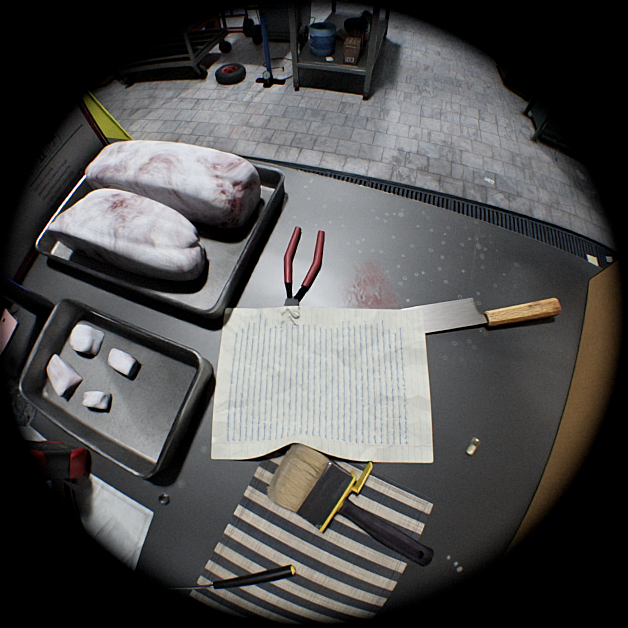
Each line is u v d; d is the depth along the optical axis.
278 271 0.438
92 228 0.363
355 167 1.648
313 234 0.461
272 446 0.329
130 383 0.375
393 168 1.642
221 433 0.353
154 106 1.976
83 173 0.504
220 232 0.463
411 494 0.321
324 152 1.700
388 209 0.477
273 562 0.296
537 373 0.371
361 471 0.333
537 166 1.668
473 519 0.308
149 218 0.375
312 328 0.401
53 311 0.366
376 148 1.709
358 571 0.290
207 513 0.319
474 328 0.398
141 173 0.398
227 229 0.465
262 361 0.386
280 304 0.417
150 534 0.307
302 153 1.701
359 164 1.657
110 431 0.352
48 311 0.407
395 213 0.474
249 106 1.906
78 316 0.411
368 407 0.362
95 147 0.506
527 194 1.571
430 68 2.111
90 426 0.352
